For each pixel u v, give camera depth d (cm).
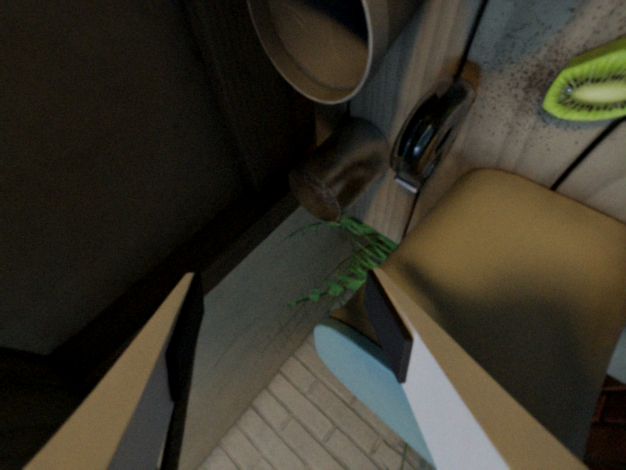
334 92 25.1
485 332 22.1
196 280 9.7
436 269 24.6
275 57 25.6
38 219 30.9
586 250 25.2
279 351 111.4
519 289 23.6
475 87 26.4
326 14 26.5
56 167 29.6
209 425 96.9
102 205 34.6
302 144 51.3
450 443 6.5
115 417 5.5
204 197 45.0
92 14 26.3
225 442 113.5
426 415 7.4
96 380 37.4
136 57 29.7
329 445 111.4
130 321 38.5
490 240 25.6
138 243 40.7
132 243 40.1
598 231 26.0
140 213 38.6
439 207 29.4
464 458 6.1
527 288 23.6
